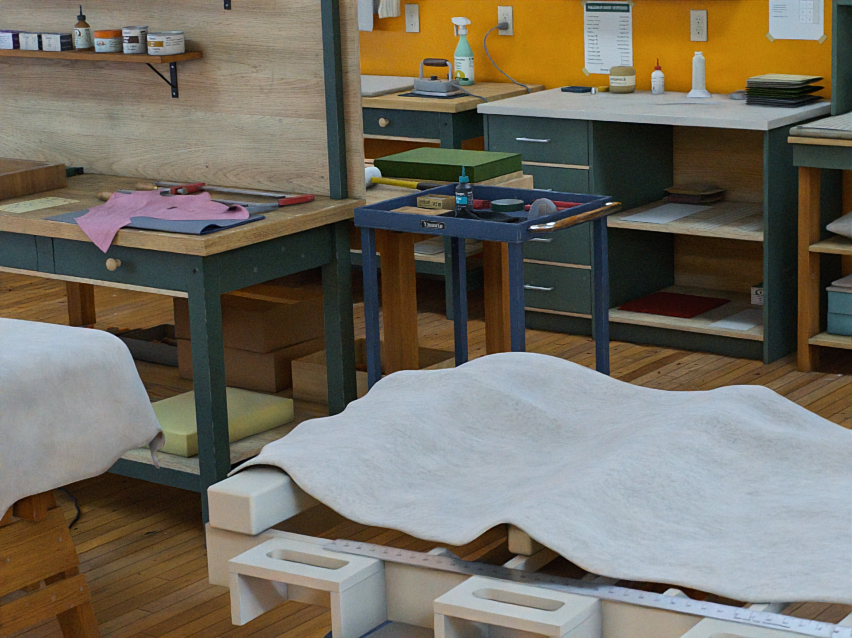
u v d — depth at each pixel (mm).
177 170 5901
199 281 5087
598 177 7215
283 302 6228
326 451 3520
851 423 6184
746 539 3251
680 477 3447
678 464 3495
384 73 8405
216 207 5354
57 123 6176
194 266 5087
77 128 6126
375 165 5940
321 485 3402
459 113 7559
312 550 3276
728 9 7362
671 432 3612
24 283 8708
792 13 7207
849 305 6726
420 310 7913
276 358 6158
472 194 5383
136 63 5914
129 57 5686
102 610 4881
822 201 7108
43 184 5819
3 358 4284
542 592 3054
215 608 4866
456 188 5378
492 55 8049
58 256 5400
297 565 3210
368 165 6153
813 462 3571
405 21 8281
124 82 5961
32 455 4282
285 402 5611
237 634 4698
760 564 3127
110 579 5089
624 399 3998
